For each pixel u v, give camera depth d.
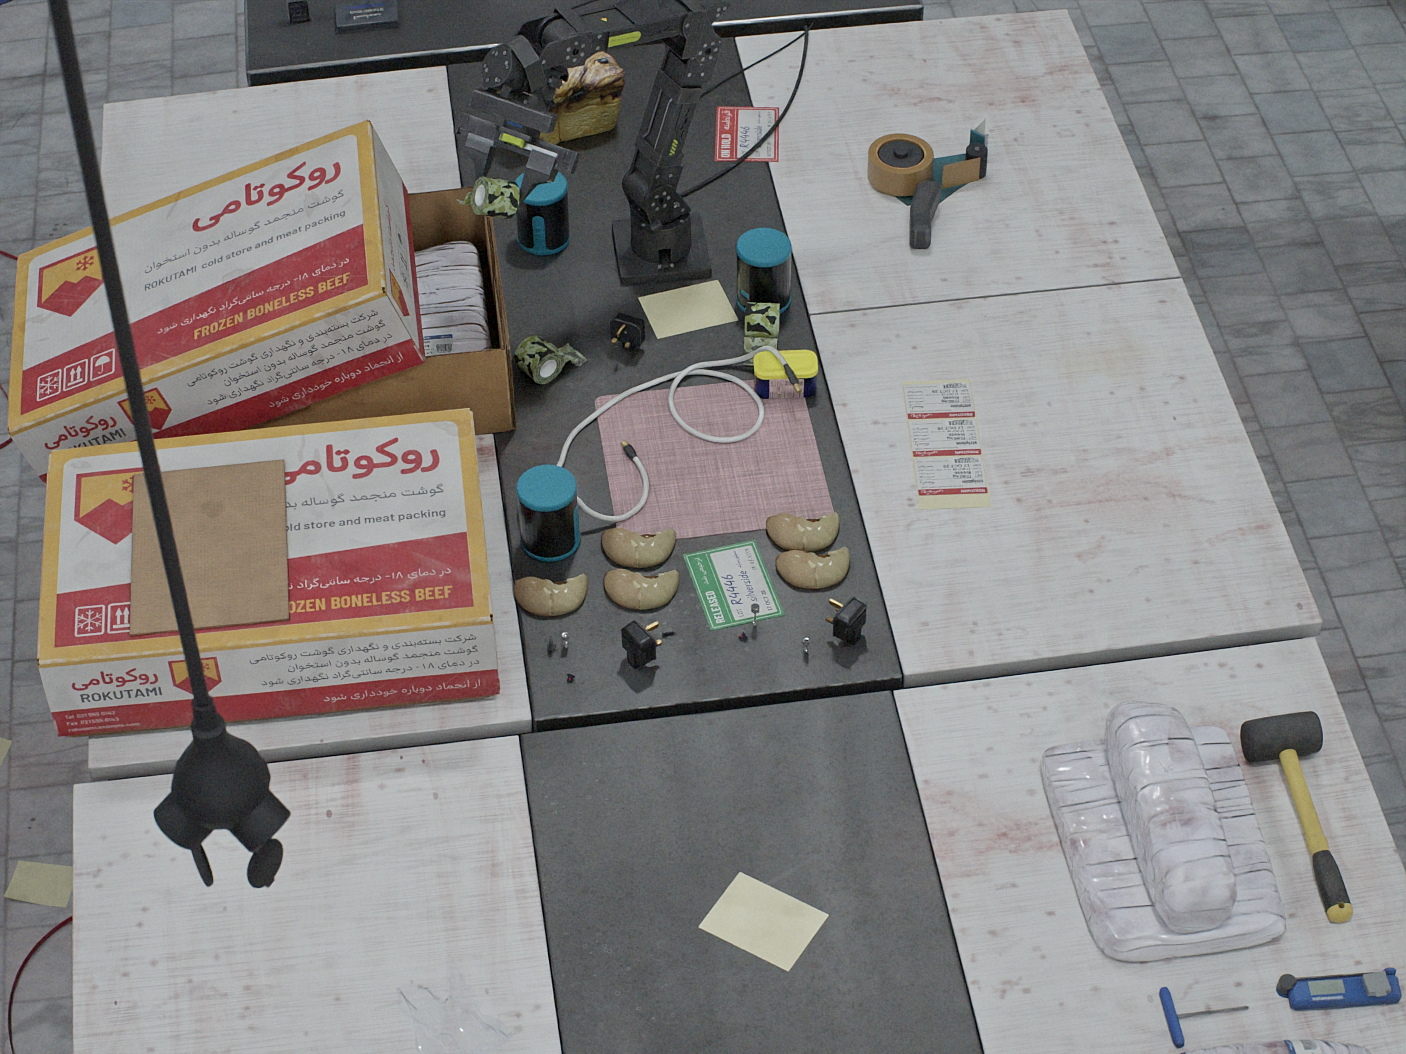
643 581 3.700
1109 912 3.280
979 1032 3.213
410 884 3.377
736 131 4.449
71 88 1.868
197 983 3.270
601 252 4.235
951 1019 3.224
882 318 4.118
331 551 3.552
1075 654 3.638
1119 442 3.922
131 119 4.504
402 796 3.477
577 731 3.552
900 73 4.560
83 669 3.438
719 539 3.794
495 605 3.711
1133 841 3.332
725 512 3.829
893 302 4.144
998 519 3.815
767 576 3.742
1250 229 5.584
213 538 3.567
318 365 3.789
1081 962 3.280
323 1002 3.251
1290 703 3.567
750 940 3.311
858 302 4.145
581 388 4.016
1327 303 5.418
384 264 3.760
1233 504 3.831
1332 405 5.205
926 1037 3.207
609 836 3.429
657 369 4.043
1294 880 3.360
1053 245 4.237
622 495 3.855
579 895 3.363
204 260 3.892
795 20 4.685
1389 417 5.180
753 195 4.331
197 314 3.814
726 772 3.500
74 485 3.645
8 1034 4.211
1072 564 3.752
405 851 3.414
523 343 4.008
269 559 3.539
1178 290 4.159
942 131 4.446
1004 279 4.180
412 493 3.627
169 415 3.814
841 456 3.908
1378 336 5.347
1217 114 5.865
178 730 3.558
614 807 3.462
